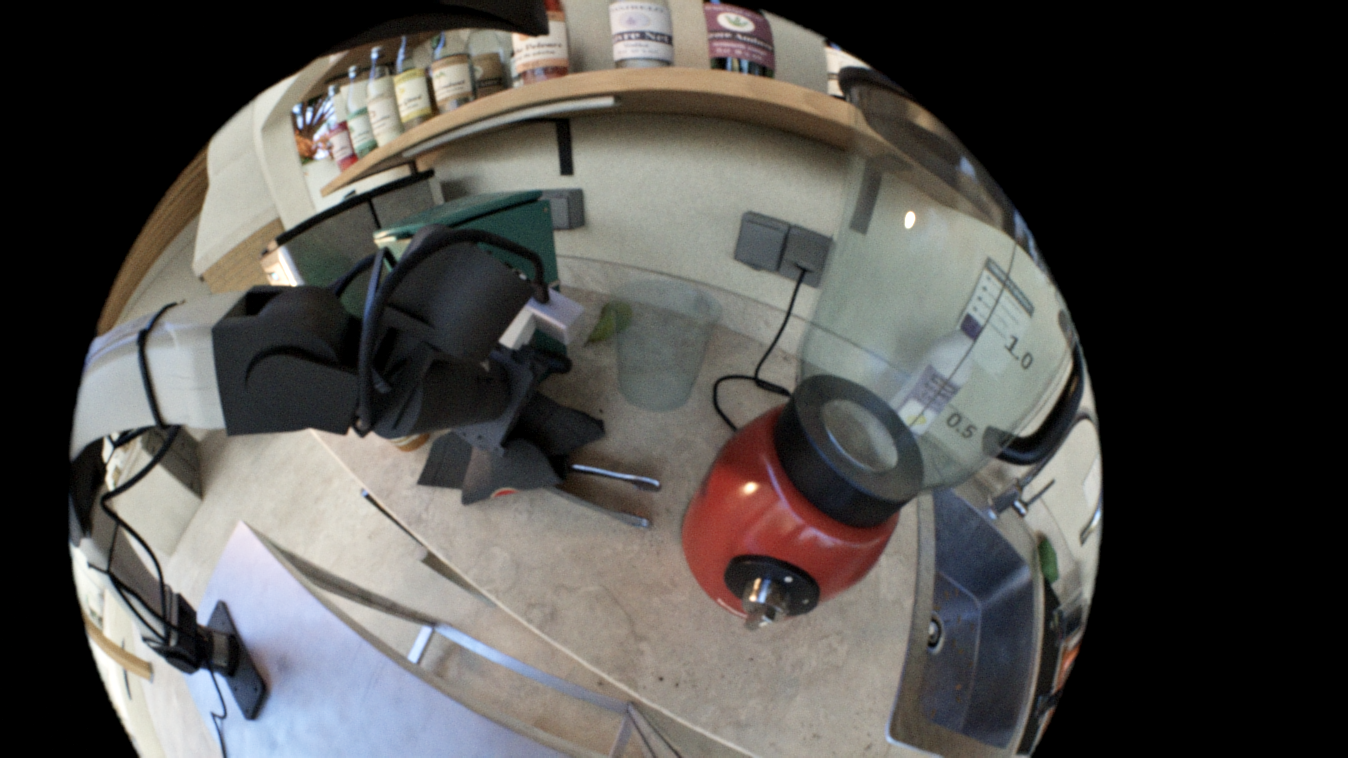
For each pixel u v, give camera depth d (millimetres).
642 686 241
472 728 227
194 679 202
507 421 251
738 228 376
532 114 218
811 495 155
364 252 412
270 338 82
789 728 205
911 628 227
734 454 209
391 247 249
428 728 225
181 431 1757
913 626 226
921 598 240
